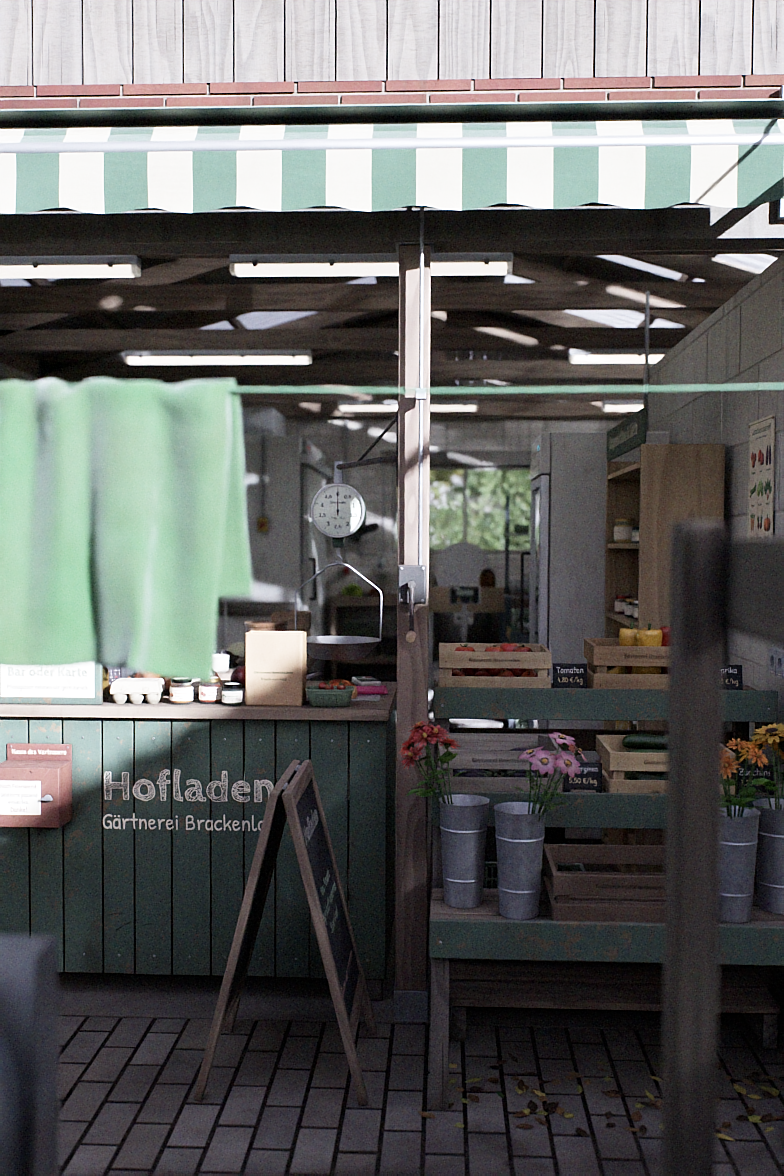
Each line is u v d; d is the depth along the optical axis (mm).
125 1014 3333
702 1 3126
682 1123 1267
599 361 7504
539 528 5101
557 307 6217
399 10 3168
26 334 7671
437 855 3084
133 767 3435
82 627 1571
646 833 4136
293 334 7587
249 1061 3038
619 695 3355
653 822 3029
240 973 3087
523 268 8828
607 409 10175
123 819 3438
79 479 1551
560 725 5095
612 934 2708
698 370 4642
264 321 10401
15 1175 1142
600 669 3400
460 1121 2724
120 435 1531
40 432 1554
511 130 3023
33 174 3035
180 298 6312
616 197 2965
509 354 11535
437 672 9226
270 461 9468
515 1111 2775
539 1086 2909
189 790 3426
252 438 9468
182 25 3204
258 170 3008
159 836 3436
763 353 3696
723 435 4215
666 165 2954
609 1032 3229
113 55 3211
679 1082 1266
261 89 3192
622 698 3355
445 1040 2762
